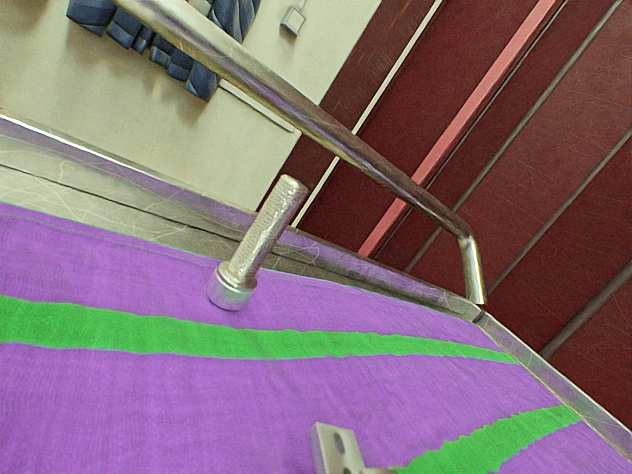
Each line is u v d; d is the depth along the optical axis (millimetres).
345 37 1365
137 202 149
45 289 84
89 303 88
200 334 102
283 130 1460
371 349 162
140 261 117
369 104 1590
